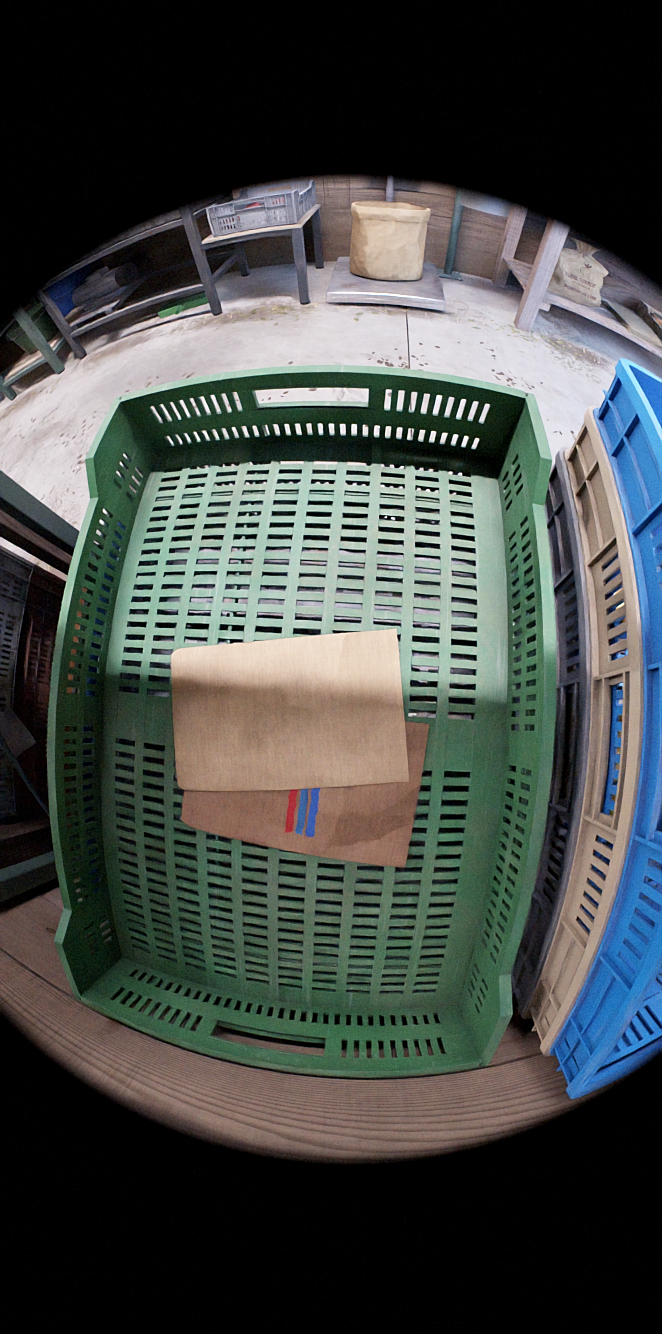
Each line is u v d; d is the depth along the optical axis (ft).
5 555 1.599
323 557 1.155
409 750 1.082
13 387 3.524
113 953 0.941
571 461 1.037
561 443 3.045
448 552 1.155
